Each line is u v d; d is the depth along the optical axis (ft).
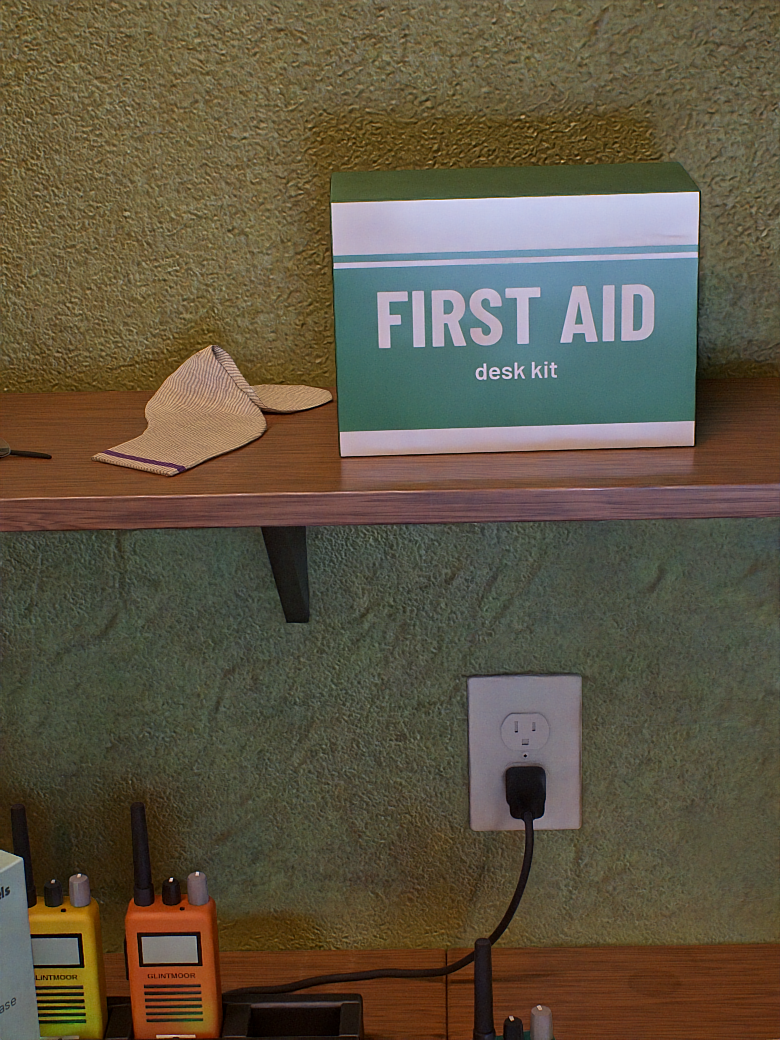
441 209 4.291
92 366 4.948
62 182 4.806
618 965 5.330
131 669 5.201
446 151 4.767
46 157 4.788
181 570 5.113
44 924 4.732
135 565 5.111
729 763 5.257
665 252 4.327
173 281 4.877
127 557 5.104
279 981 5.303
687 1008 5.146
